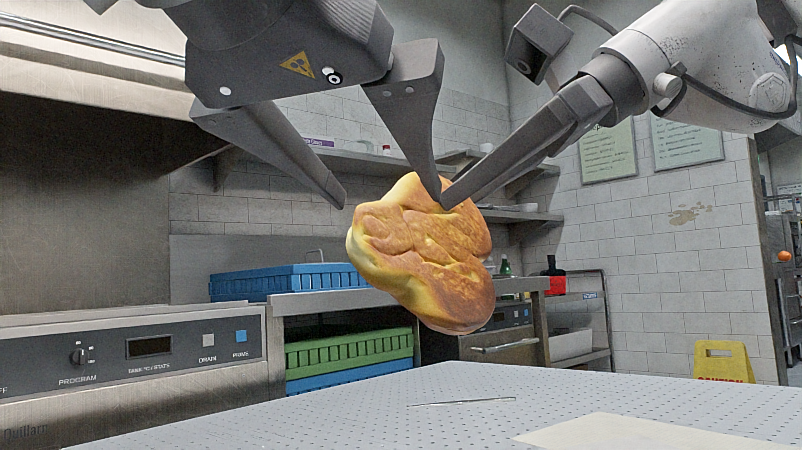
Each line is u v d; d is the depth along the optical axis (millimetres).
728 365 2404
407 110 295
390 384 1251
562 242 3216
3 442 973
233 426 954
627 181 2949
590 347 2920
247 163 2183
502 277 2453
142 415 1130
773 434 736
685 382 1087
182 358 1195
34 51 1085
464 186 478
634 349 2901
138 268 1767
